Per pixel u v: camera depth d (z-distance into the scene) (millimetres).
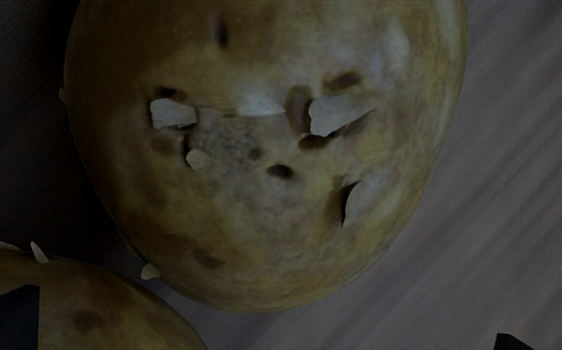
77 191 237
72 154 234
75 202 237
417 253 297
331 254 207
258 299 214
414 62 199
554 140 315
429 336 307
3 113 224
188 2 189
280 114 190
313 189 196
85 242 241
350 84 193
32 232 234
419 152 208
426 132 207
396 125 200
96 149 201
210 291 212
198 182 194
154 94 191
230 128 190
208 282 209
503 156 306
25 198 231
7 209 229
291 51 189
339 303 286
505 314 322
